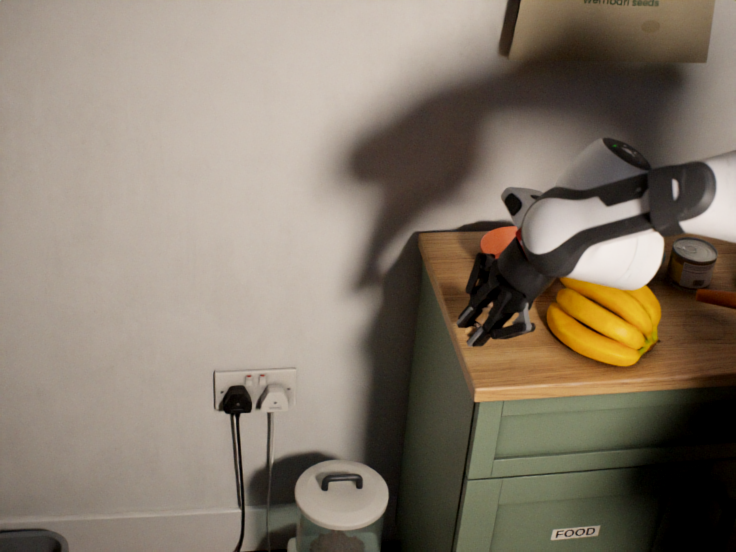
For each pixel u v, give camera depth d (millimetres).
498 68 1750
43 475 2069
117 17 1607
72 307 1873
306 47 1681
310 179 1809
